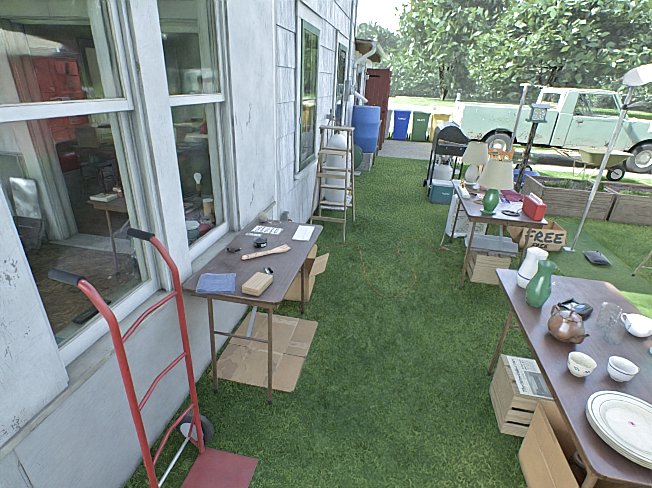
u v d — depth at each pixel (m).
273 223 2.511
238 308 2.614
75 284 0.960
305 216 4.466
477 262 3.278
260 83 2.449
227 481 1.601
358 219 4.706
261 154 2.633
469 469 1.699
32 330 1.033
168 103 1.510
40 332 1.059
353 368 2.258
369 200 5.539
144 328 1.569
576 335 1.414
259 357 2.310
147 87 1.374
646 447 1.013
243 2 2.057
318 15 3.744
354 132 7.051
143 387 1.614
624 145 8.265
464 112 8.655
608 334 1.523
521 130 8.567
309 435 1.831
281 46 2.881
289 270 1.907
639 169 8.417
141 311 1.570
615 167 7.411
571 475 1.324
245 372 2.195
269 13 2.449
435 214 5.050
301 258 2.041
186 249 1.792
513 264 3.706
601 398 1.148
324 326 2.632
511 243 3.280
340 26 5.146
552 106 8.820
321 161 4.176
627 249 4.230
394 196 5.783
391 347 2.463
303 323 2.650
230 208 2.371
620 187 5.497
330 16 4.446
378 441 1.823
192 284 1.736
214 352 1.947
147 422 1.677
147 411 1.666
